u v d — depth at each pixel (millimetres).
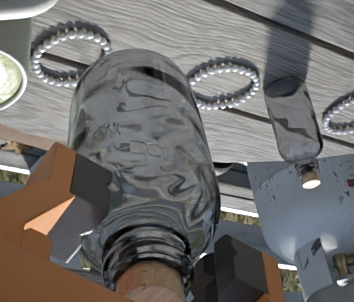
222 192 2481
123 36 574
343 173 1586
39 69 584
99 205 153
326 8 584
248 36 599
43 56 582
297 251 1632
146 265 154
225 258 174
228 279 166
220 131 722
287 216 1598
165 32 578
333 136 767
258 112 703
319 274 1561
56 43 558
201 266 182
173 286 150
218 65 623
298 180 1602
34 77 601
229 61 625
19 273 112
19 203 137
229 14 572
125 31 569
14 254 115
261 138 747
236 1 560
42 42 565
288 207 1598
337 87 687
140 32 573
